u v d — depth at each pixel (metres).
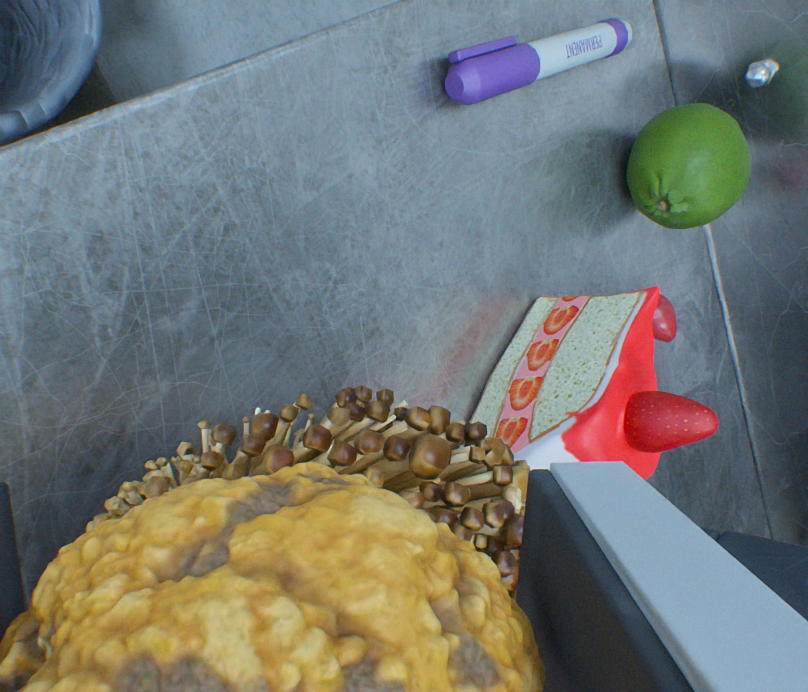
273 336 0.270
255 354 0.265
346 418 0.181
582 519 0.061
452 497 0.169
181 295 0.245
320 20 0.707
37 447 0.217
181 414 0.247
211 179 0.250
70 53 0.717
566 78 0.384
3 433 0.210
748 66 0.428
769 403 0.535
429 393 0.325
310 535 0.050
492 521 0.173
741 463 0.550
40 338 0.216
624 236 0.428
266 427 0.177
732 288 0.506
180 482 0.188
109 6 0.907
